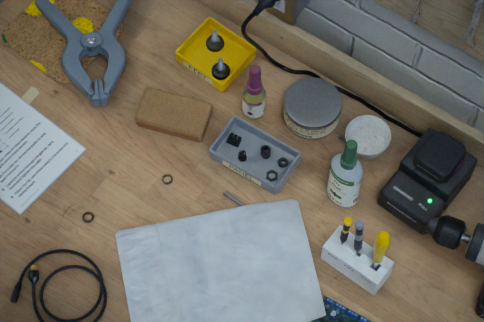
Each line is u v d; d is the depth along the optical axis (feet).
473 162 5.954
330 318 5.785
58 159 6.177
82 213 6.045
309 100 6.193
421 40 5.917
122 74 6.413
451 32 5.516
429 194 5.937
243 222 6.007
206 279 5.883
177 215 6.047
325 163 6.190
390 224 6.041
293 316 5.799
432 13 5.491
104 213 6.046
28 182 6.116
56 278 5.886
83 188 6.107
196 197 6.093
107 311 5.813
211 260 5.930
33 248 5.956
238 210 6.032
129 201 6.078
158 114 6.213
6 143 6.215
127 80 6.397
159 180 6.134
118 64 6.332
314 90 6.221
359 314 5.824
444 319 5.819
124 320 5.794
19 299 5.835
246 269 5.904
